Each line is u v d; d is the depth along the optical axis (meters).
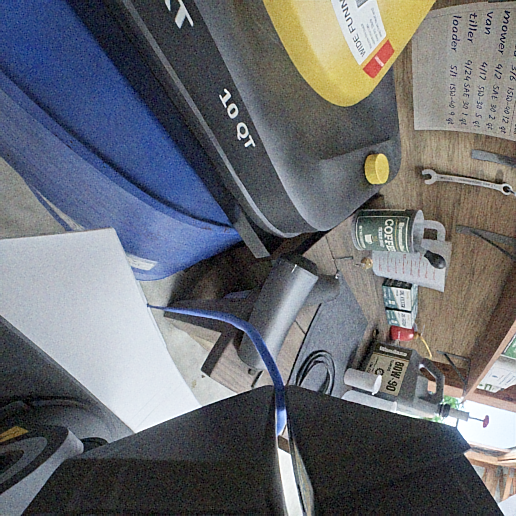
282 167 0.076
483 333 0.763
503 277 0.508
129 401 0.059
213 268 0.453
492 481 4.799
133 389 0.062
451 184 0.315
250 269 0.631
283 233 0.160
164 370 0.094
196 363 0.615
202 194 0.077
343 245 0.325
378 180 0.176
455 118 0.156
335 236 0.291
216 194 0.082
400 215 0.294
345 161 0.127
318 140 0.089
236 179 0.073
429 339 0.932
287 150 0.067
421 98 0.127
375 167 0.154
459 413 0.547
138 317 0.058
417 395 0.541
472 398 1.084
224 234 0.127
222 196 0.087
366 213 0.308
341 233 0.303
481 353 0.723
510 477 4.036
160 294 0.340
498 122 0.136
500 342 0.488
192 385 0.608
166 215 0.053
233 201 0.096
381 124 0.137
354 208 0.187
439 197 0.357
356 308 0.458
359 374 0.491
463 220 0.397
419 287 0.667
